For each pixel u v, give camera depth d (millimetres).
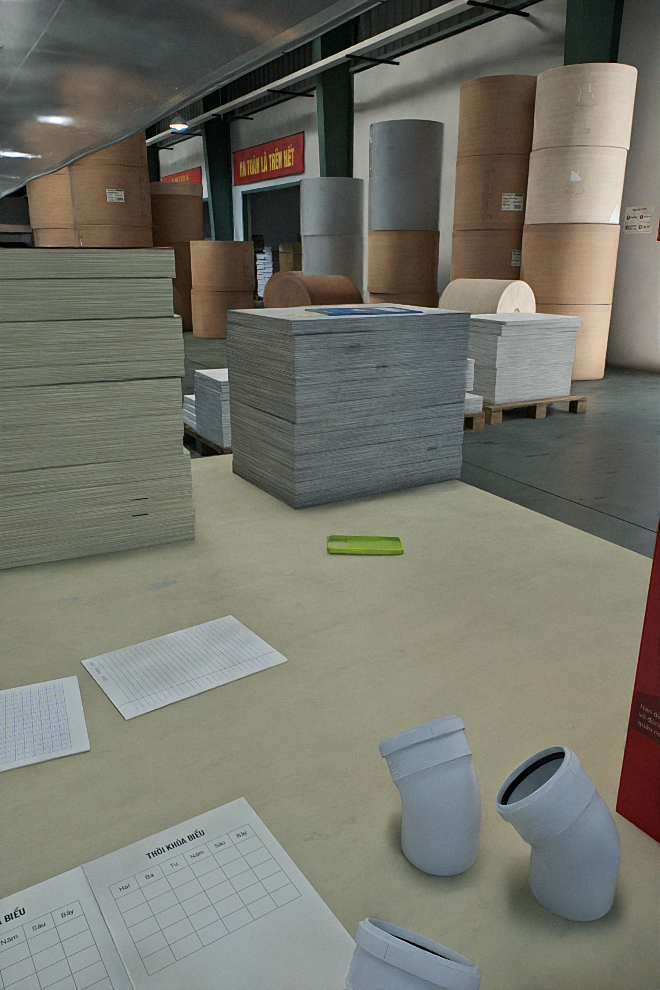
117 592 1263
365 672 1025
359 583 1303
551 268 7879
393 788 802
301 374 1587
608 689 988
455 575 1338
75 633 1125
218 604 1221
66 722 904
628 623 1166
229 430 4675
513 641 1110
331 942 622
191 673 1014
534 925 639
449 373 1812
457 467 1908
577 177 7541
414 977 460
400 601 1236
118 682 991
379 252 10003
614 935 630
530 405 6176
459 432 1874
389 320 1672
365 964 478
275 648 1086
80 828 744
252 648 1079
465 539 1508
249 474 1868
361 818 759
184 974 593
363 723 913
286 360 1601
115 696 960
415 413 1788
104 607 1209
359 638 1116
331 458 1689
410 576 1332
